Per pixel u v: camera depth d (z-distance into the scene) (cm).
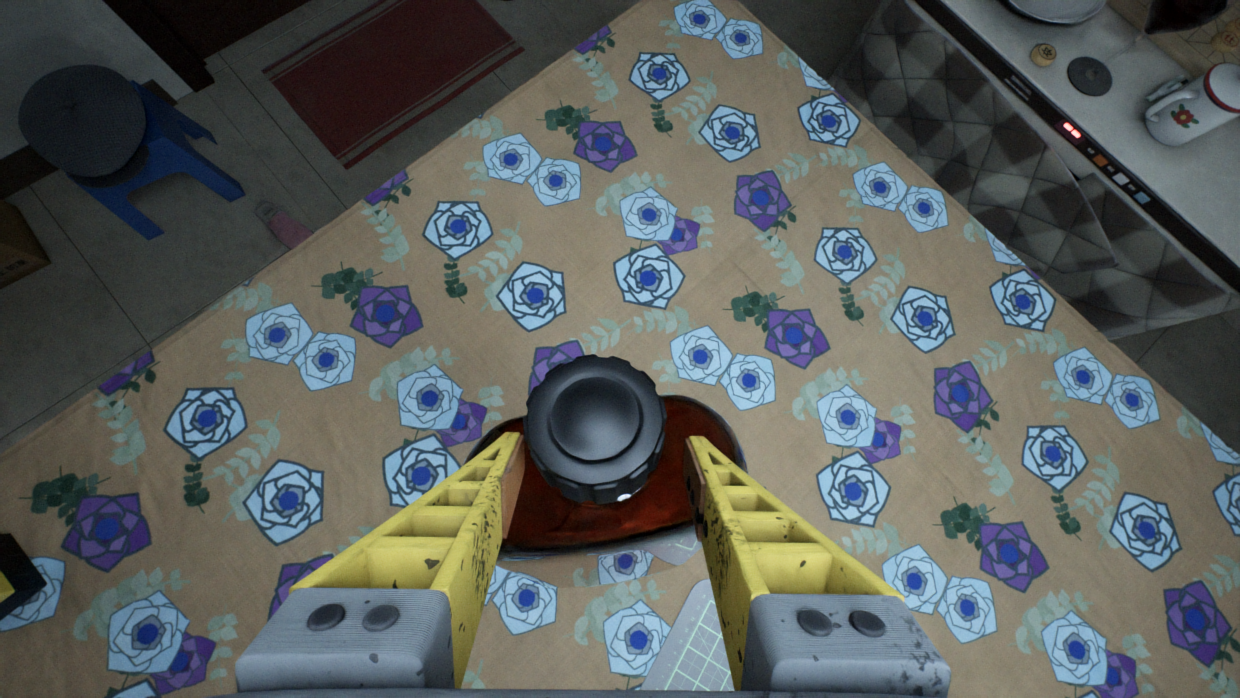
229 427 60.5
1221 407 163.0
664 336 66.7
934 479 65.0
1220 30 100.6
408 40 171.3
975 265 72.2
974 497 64.8
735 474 12.4
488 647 57.3
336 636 7.2
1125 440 67.9
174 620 55.8
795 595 8.2
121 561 56.7
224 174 150.4
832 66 181.7
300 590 8.0
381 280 65.7
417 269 66.4
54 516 57.3
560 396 12.5
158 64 150.9
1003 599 62.3
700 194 71.6
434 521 10.3
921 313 69.9
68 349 142.7
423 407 62.6
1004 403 67.9
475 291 66.3
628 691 6.4
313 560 58.0
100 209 152.0
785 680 7.1
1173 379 164.0
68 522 57.2
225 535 58.0
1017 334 70.3
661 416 12.3
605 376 12.7
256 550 57.9
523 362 64.7
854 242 71.6
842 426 65.7
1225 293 93.6
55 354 142.2
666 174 71.9
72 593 55.8
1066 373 69.5
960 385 68.0
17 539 56.6
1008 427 67.2
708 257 69.6
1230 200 93.4
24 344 142.3
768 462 64.0
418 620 7.5
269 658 6.9
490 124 71.7
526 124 72.1
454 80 169.1
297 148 160.8
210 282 149.4
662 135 73.2
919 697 6.4
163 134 130.9
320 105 163.7
